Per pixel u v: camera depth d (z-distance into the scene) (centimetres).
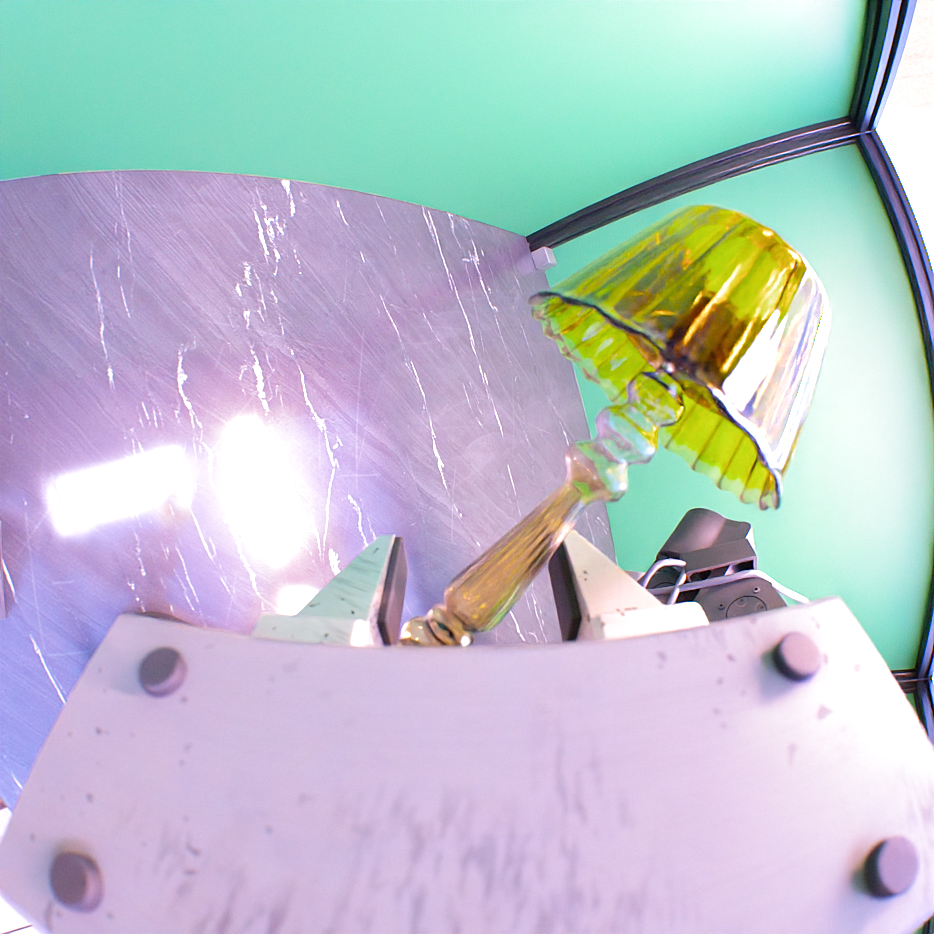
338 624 6.2
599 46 28.0
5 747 13.5
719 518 29.7
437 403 56.2
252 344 37.8
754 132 43.8
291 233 41.8
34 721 16.6
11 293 19.1
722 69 29.9
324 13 19.0
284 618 6.3
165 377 30.9
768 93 33.0
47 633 19.9
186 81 20.1
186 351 32.6
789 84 29.9
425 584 50.5
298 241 42.5
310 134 34.6
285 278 41.1
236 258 36.7
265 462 37.8
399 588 8.7
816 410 56.7
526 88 34.9
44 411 22.2
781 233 52.3
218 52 18.8
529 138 45.6
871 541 52.7
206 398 33.9
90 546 24.4
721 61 28.4
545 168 54.5
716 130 44.4
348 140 37.9
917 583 46.0
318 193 44.9
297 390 41.3
